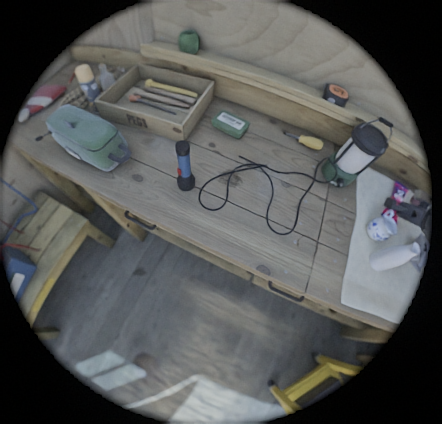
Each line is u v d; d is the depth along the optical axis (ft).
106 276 4.071
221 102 2.385
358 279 1.531
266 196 1.825
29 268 2.542
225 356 3.583
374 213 1.836
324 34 1.385
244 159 2.002
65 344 3.363
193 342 3.659
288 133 2.184
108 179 1.782
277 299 4.131
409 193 2.006
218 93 2.384
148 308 3.872
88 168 1.821
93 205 4.659
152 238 4.526
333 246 1.652
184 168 1.519
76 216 3.146
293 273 1.527
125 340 3.563
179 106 2.213
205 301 4.021
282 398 2.651
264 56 1.804
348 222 1.769
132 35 2.168
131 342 3.558
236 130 2.062
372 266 1.568
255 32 1.641
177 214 1.678
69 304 3.733
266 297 4.137
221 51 1.938
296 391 2.776
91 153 1.561
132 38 2.208
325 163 1.952
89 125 1.587
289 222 1.724
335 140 2.194
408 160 1.877
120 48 2.404
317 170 2.016
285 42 1.608
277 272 1.523
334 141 2.211
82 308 3.733
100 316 3.708
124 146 1.713
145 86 2.308
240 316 3.937
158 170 1.882
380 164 2.132
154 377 3.312
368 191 1.952
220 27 1.722
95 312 3.731
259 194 1.829
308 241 1.656
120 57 2.463
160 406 3.062
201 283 4.174
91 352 3.380
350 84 1.641
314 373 2.950
